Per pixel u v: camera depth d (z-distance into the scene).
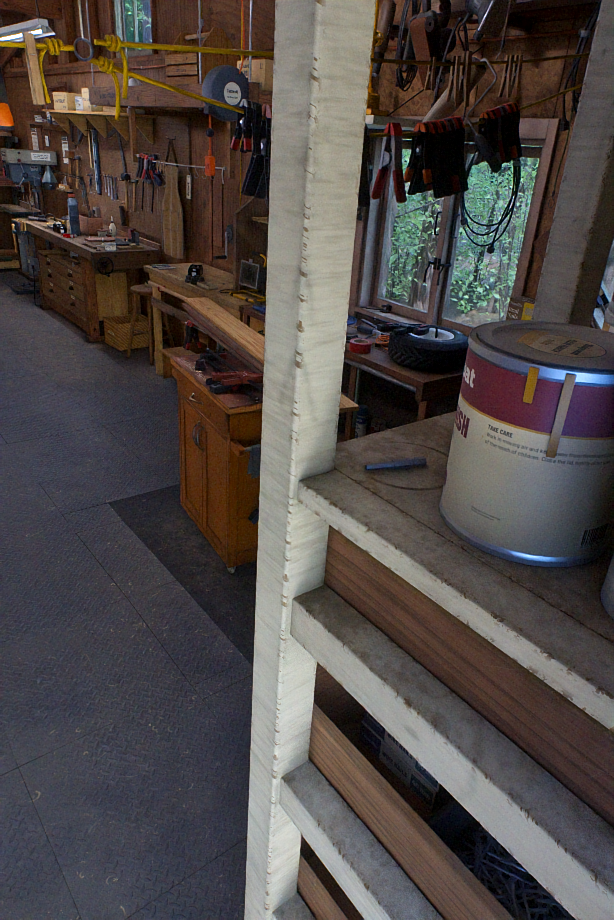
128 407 4.750
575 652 0.326
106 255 5.509
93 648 2.542
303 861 0.718
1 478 3.697
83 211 7.085
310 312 0.419
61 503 3.494
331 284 0.421
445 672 0.447
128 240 5.835
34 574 2.934
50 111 6.553
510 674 0.400
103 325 6.658
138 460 4.001
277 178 0.403
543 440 0.359
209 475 2.965
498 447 0.375
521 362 0.351
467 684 0.433
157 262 5.804
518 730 0.405
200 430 2.895
